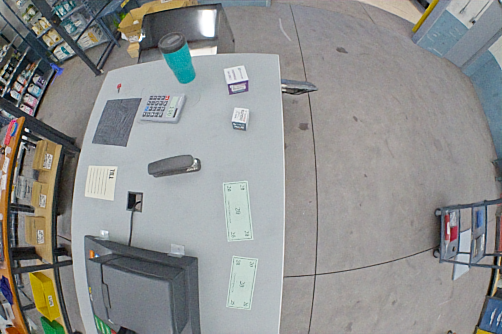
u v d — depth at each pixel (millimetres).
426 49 1973
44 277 743
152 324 245
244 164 503
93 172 494
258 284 426
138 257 362
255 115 538
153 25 816
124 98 563
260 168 500
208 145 516
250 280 429
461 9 806
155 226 461
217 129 527
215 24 825
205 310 405
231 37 1235
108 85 584
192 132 526
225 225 464
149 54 881
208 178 494
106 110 552
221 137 521
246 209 474
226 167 501
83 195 477
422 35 1733
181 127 530
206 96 555
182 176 495
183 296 329
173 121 518
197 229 461
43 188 913
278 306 409
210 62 592
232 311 406
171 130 528
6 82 850
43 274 777
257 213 472
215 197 482
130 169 499
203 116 538
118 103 557
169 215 469
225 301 413
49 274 788
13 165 575
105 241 420
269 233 459
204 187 488
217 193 484
